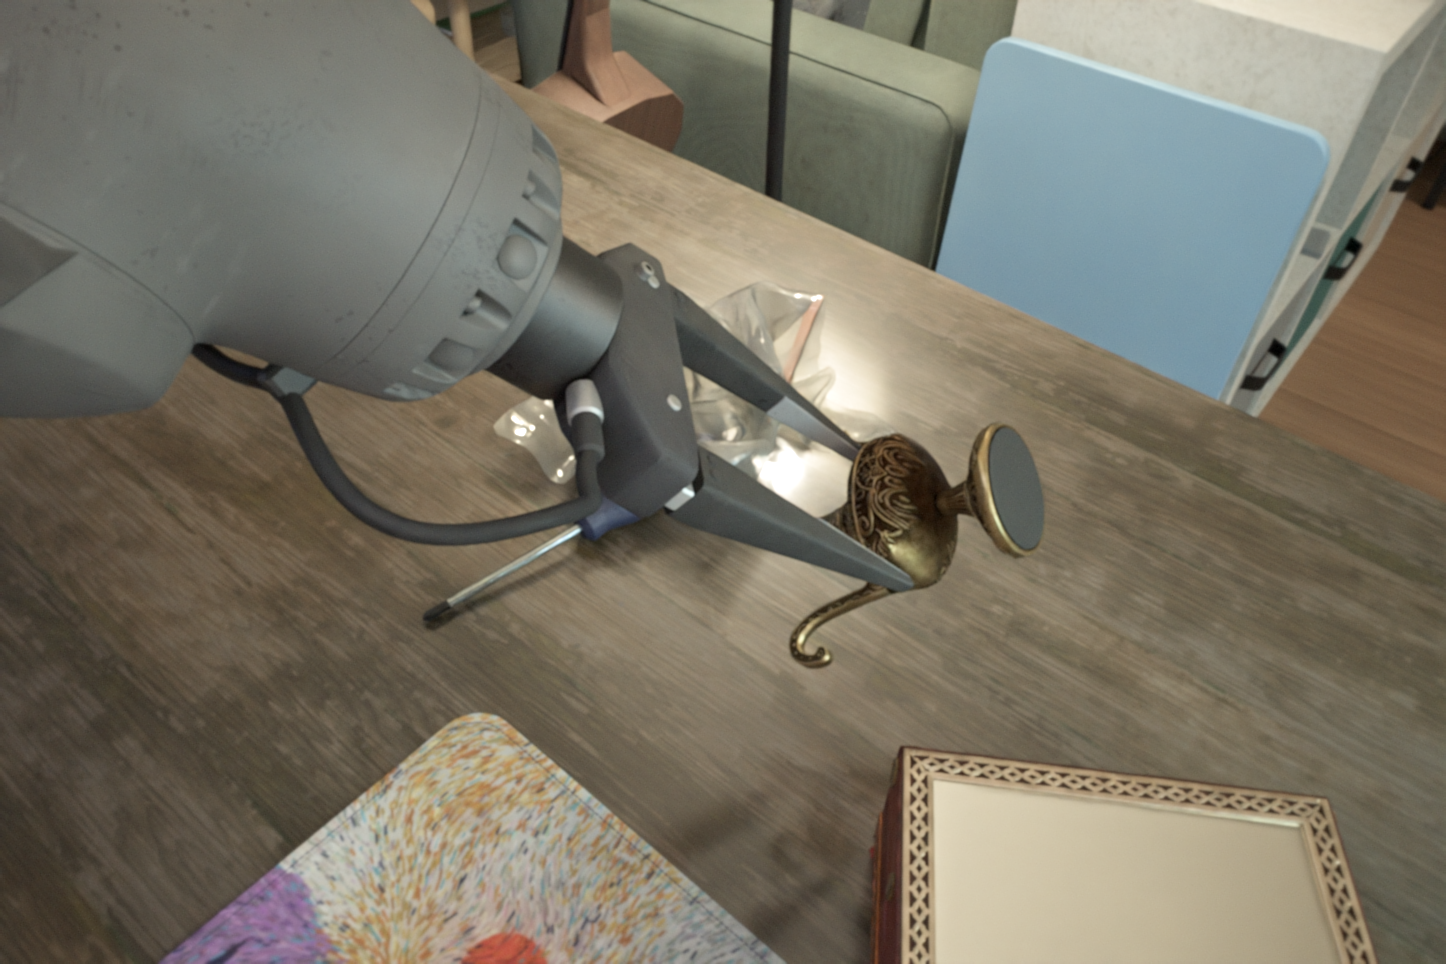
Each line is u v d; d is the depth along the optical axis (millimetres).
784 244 853
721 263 832
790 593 599
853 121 1416
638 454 327
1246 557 624
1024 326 780
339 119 245
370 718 538
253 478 657
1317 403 1835
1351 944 377
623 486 331
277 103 233
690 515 348
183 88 217
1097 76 1157
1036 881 391
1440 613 597
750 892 478
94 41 205
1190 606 597
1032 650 574
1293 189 1086
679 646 572
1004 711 547
